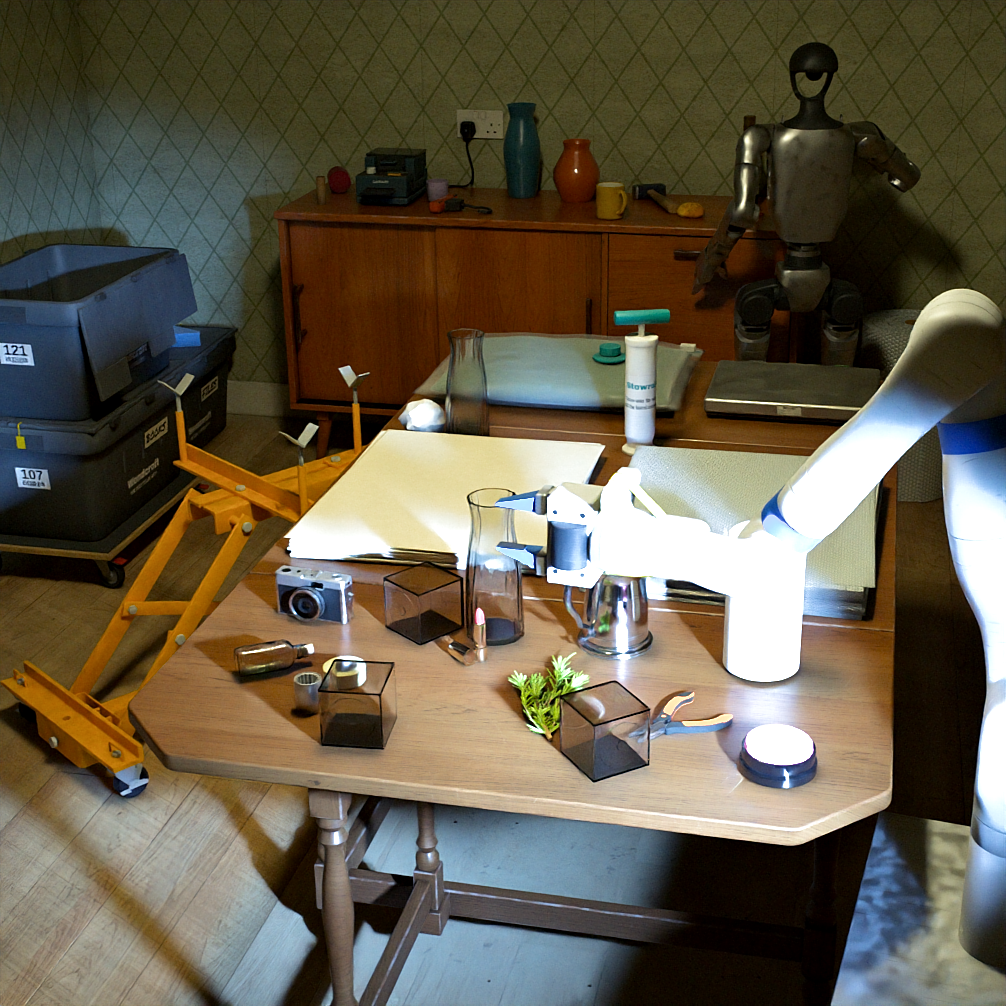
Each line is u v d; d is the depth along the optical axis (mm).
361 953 2649
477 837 2961
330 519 2426
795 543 1638
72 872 2872
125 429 3972
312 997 2548
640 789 1762
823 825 1707
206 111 4919
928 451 4434
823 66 3752
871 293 4658
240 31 4799
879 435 1536
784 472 2541
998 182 4460
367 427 5143
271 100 4858
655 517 1696
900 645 3673
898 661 3599
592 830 2979
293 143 4893
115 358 3840
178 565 4137
